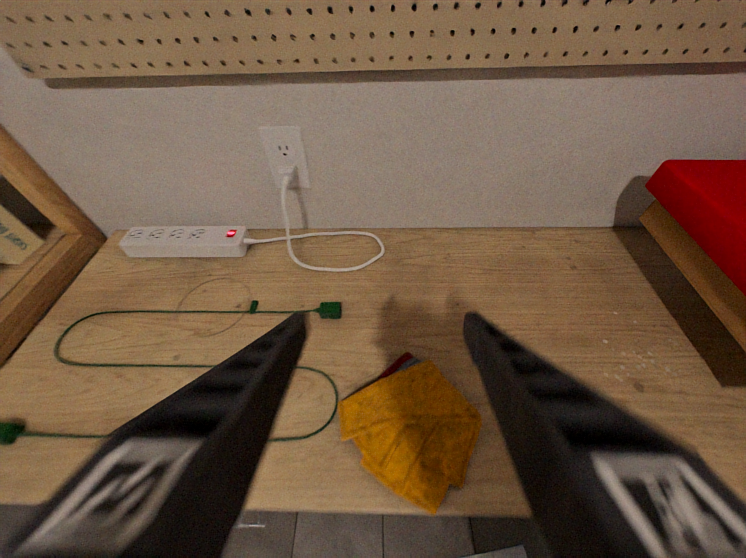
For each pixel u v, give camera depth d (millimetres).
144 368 466
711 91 446
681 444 64
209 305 539
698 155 522
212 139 519
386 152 530
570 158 531
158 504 55
